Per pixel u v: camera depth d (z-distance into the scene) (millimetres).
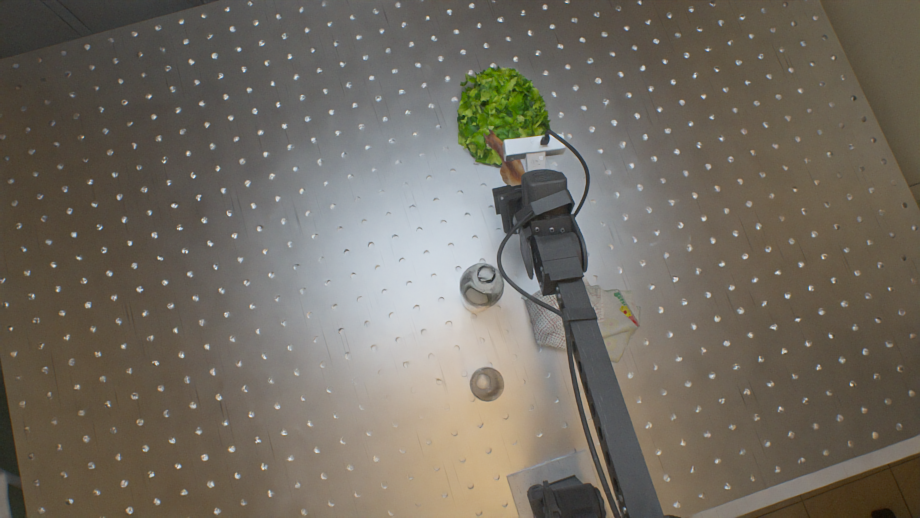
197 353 1078
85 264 1107
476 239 1138
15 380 1065
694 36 1213
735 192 1150
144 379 1068
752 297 1111
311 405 1064
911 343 1098
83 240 1116
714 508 1042
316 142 1159
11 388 1063
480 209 1137
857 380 1084
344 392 1069
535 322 1058
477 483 1042
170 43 1195
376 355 1082
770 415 1070
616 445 569
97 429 1051
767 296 1112
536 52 1210
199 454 1045
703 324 1100
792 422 1068
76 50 1190
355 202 1137
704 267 1121
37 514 1023
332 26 1207
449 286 1108
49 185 1135
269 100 1174
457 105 1177
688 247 1140
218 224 1125
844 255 1129
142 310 1092
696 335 1096
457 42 1204
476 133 1092
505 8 1220
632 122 1175
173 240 1118
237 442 1050
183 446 1047
